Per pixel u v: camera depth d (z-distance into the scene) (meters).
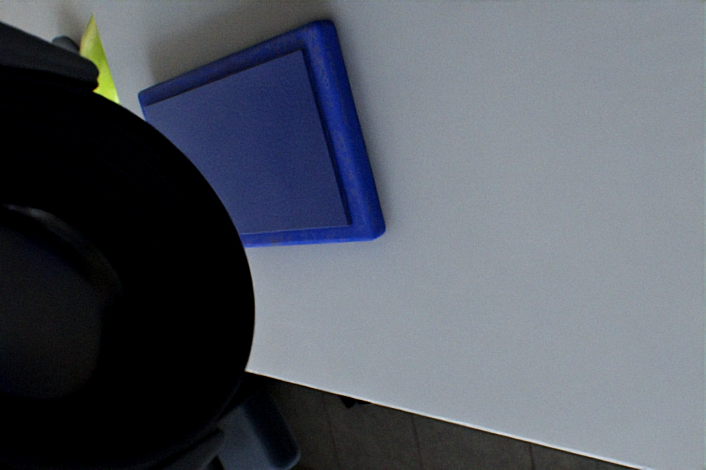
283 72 0.199
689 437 0.168
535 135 0.166
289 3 0.204
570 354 0.182
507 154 0.173
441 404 0.223
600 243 0.165
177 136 0.247
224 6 0.224
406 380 0.230
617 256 0.163
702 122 0.140
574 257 0.171
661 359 0.165
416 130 0.190
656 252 0.156
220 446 0.062
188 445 0.059
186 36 0.242
